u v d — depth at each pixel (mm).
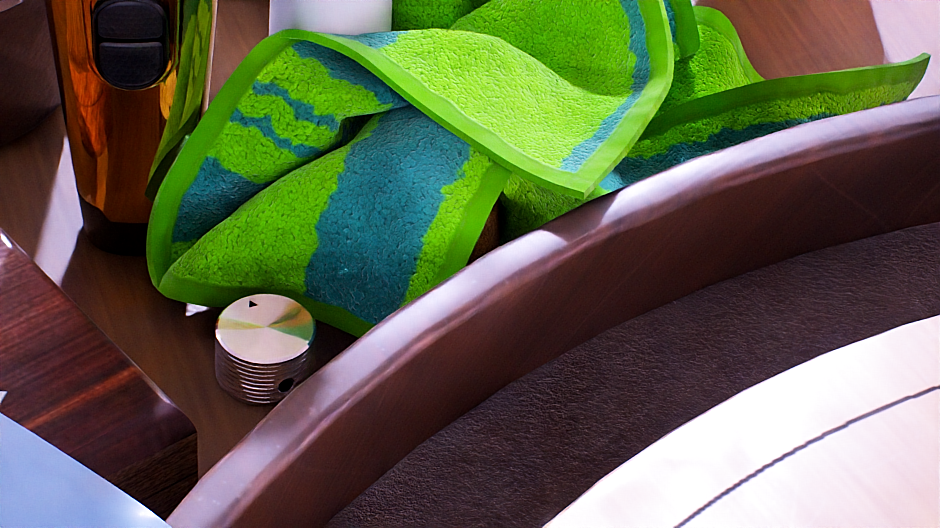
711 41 720
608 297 647
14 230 681
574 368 645
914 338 634
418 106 641
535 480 617
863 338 658
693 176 646
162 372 647
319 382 586
